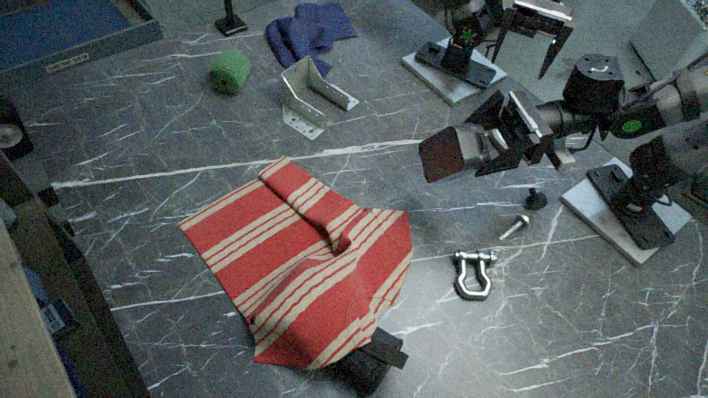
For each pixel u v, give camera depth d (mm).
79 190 847
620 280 822
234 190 869
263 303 721
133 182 866
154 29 1974
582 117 719
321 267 707
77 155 893
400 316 753
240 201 855
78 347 1086
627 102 714
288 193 858
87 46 1840
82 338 1098
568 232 874
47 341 705
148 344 697
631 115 704
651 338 763
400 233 841
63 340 1092
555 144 775
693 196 2076
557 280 813
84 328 1112
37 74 1789
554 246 854
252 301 742
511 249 843
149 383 666
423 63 1112
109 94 993
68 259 1564
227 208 844
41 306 1124
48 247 1227
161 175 880
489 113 755
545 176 951
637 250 846
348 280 712
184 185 871
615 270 834
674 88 676
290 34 1100
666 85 661
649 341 760
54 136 915
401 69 1114
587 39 2746
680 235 890
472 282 798
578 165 976
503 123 758
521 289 798
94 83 1009
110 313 1489
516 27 868
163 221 822
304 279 690
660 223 873
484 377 706
